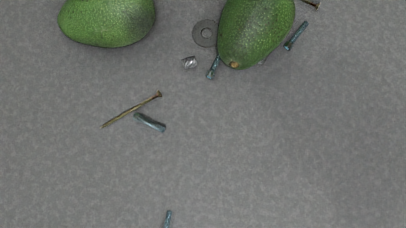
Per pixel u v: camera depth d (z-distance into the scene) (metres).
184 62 0.397
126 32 0.364
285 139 0.391
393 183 0.382
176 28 0.417
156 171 0.385
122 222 0.375
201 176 0.384
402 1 0.423
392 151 0.388
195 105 0.399
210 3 0.423
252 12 0.348
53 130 0.394
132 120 0.396
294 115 0.396
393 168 0.385
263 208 0.377
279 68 0.407
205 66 0.408
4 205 0.378
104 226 0.374
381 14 0.420
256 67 0.407
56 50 0.412
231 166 0.386
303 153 0.388
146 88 0.403
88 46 0.413
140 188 0.381
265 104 0.399
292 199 0.379
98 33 0.362
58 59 0.410
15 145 0.391
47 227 0.374
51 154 0.389
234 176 0.384
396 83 0.403
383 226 0.373
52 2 0.424
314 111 0.397
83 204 0.378
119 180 0.383
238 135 0.392
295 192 0.380
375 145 0.390
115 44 0.377
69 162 0.387
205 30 0.416
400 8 0.421
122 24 0.356
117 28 0.358
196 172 0.385
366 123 0.394
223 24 0.363
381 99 0.400
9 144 0.391
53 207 0.378
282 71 0.406
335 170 0.385
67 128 0.394
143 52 0.411
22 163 0.387
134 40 0.380
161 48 0.412
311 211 0.376
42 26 0.418
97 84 0.404
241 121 0.395
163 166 0.386
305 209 0.377
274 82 0.404
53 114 0.397
